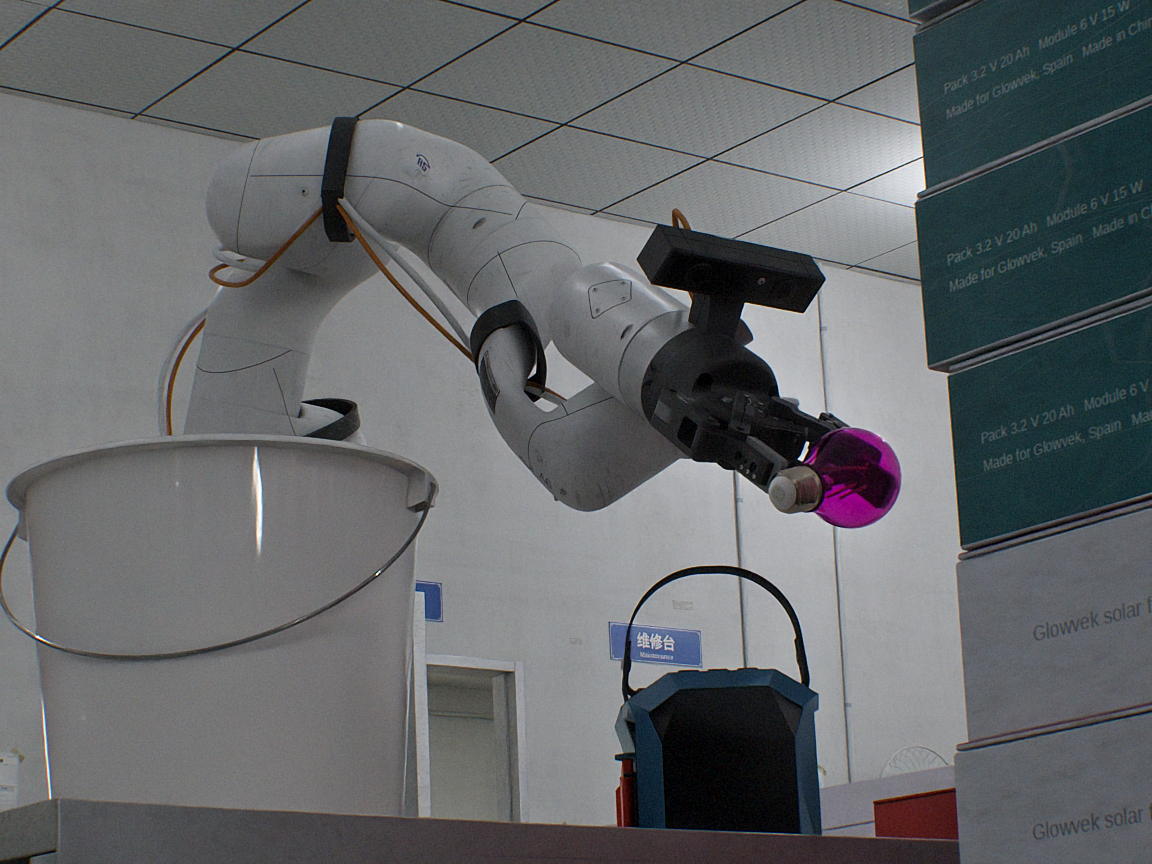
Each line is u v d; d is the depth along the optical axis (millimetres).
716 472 9535
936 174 1242
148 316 8268
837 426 1690
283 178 1944
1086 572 1130
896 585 9947
